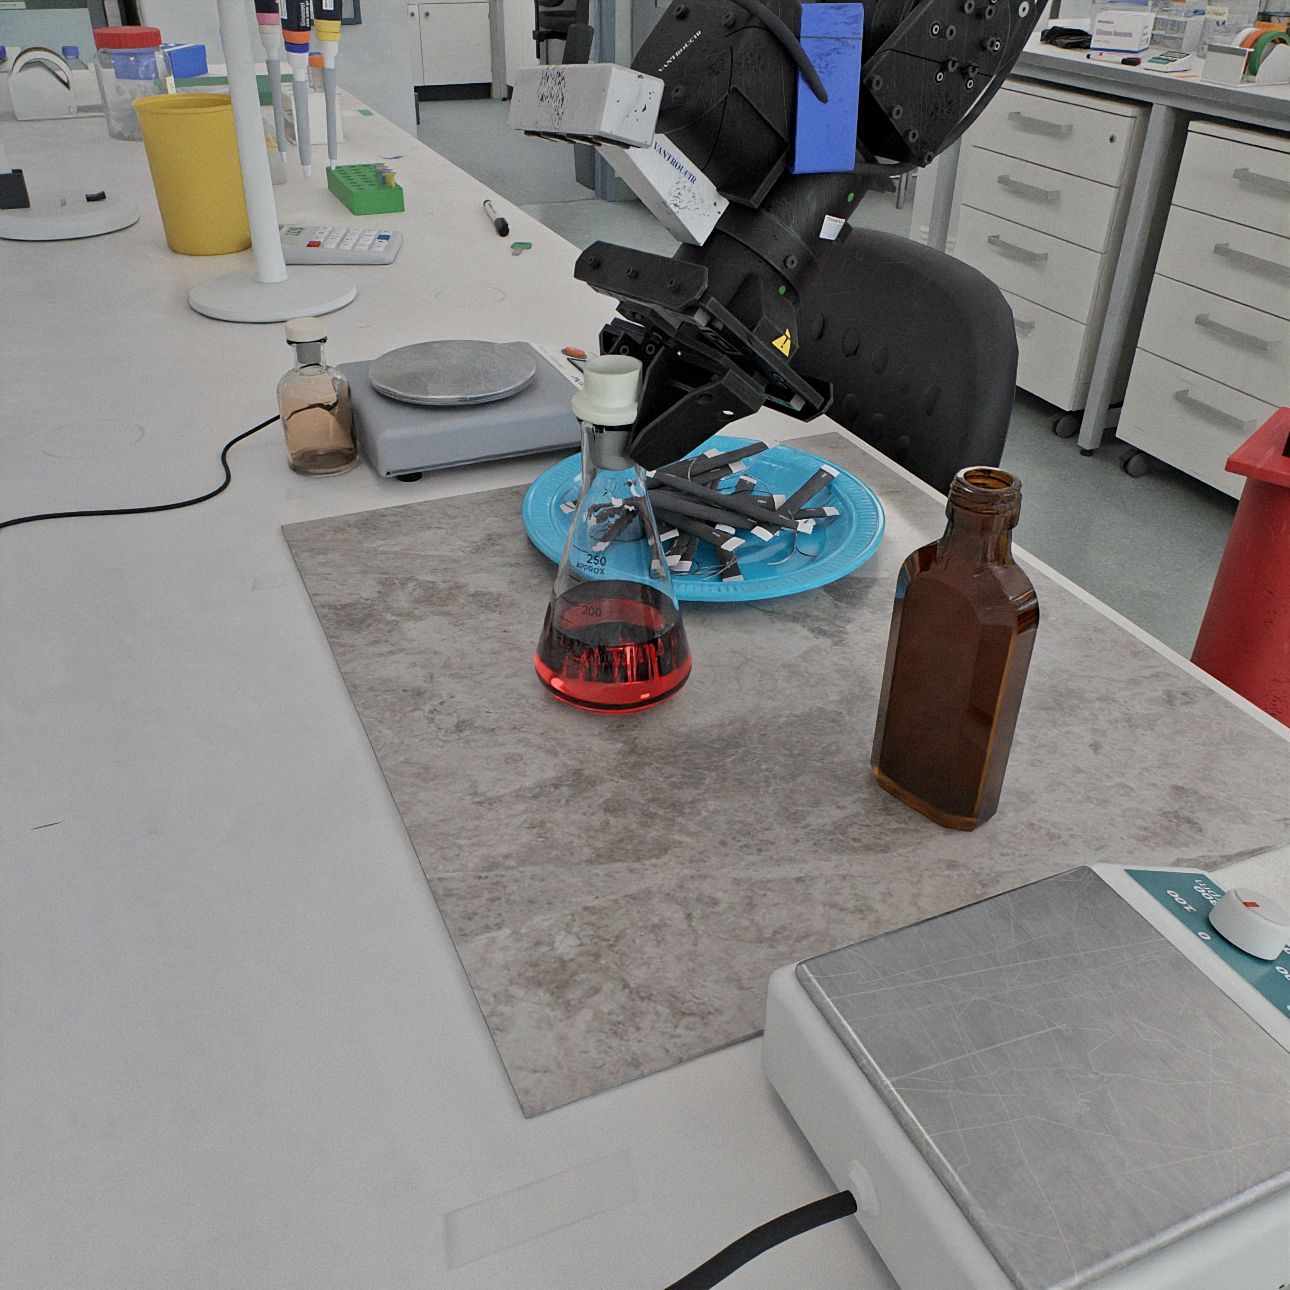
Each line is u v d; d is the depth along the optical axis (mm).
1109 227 2908
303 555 746
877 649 664
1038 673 646
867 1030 372
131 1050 437
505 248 1367
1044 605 707
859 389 1005
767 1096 424
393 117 4094
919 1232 337
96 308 1164
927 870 517
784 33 471
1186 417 2801
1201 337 2717
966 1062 362
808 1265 373
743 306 517
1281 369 2546
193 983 463
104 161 1737
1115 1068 361
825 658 656
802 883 509
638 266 530
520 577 726
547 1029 444
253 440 902
